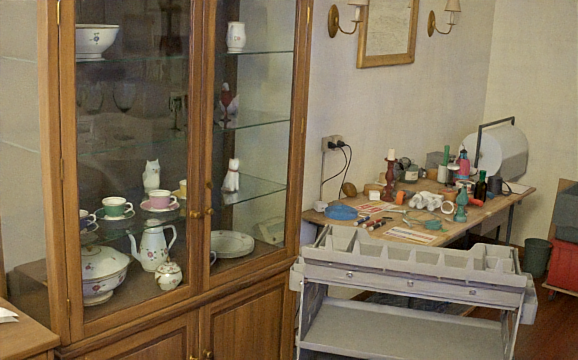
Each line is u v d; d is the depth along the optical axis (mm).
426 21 3969
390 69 3752
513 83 4738
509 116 4800
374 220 3183
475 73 4669
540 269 4499
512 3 4636
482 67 4746
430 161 4165
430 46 4068
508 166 4423
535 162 4726
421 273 1842
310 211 3335
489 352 2089
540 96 4621
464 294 1889
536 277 4519
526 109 4706
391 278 1940
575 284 3999
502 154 4228
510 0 4642
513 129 4547
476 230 5127
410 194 3631
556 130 4584
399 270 1859
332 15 3206
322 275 2000
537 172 4728
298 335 2082
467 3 4361
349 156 3601
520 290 1814
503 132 4408
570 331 3741
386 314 2341
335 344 2119
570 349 3530
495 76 4820
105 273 2078
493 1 4688
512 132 4489
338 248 2104
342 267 1952
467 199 3240
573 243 3987
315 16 3132
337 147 3341
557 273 4066
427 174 4065
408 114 4017
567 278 4028
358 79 3520
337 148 3418
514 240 4929
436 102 4277
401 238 3001
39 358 1700
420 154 4244
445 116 4420
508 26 4687
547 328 3778
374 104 3693
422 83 4079
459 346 2126
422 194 3599
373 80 3636
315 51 3186
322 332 2195
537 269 4499
